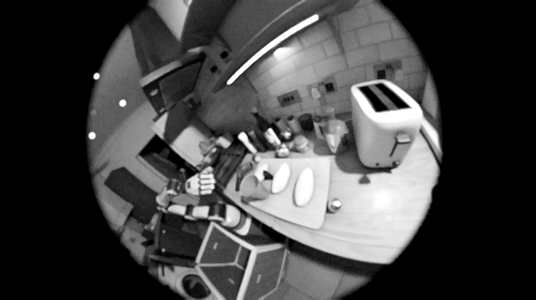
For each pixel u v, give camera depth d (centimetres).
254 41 21.6
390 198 11.4
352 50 21.8
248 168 53.7
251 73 51.4
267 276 29.6
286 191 32.2
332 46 24.9
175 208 45.0
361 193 18.2
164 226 75.9
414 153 10.7
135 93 85.5
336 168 28.8
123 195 58.2
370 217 12.4
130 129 105.9
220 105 89.0
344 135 25.7
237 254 63.5
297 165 37.9
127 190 67.2
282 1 18.0
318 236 17.2
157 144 405.8
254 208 35.4
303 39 28.0
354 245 10.2
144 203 86.1
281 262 44.2
